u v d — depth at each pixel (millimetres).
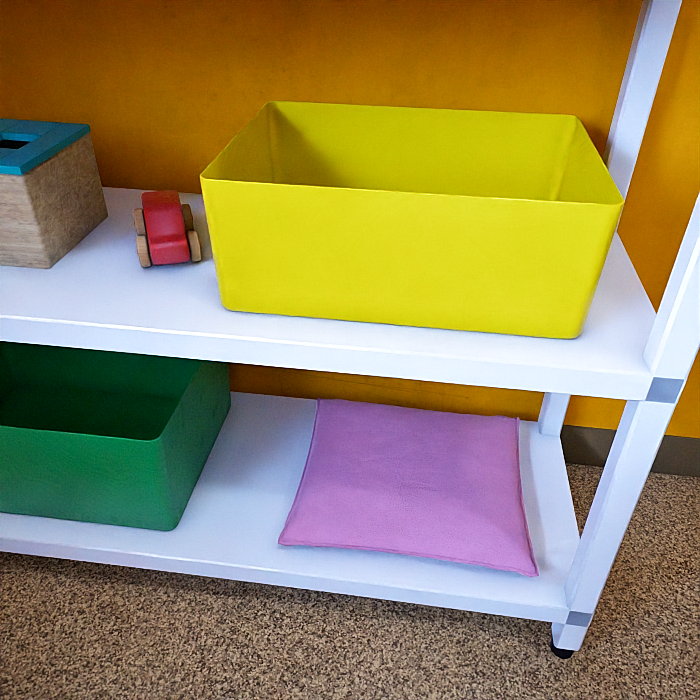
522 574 737
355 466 837
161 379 992
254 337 569
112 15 754
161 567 784
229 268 572
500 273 538
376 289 564
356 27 725
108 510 787
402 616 821
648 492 999
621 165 720
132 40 767
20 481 776
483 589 741
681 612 833
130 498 767
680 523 951
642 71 665
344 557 773
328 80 761
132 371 991
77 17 761
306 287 573
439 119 712
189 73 779
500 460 857
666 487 1008
